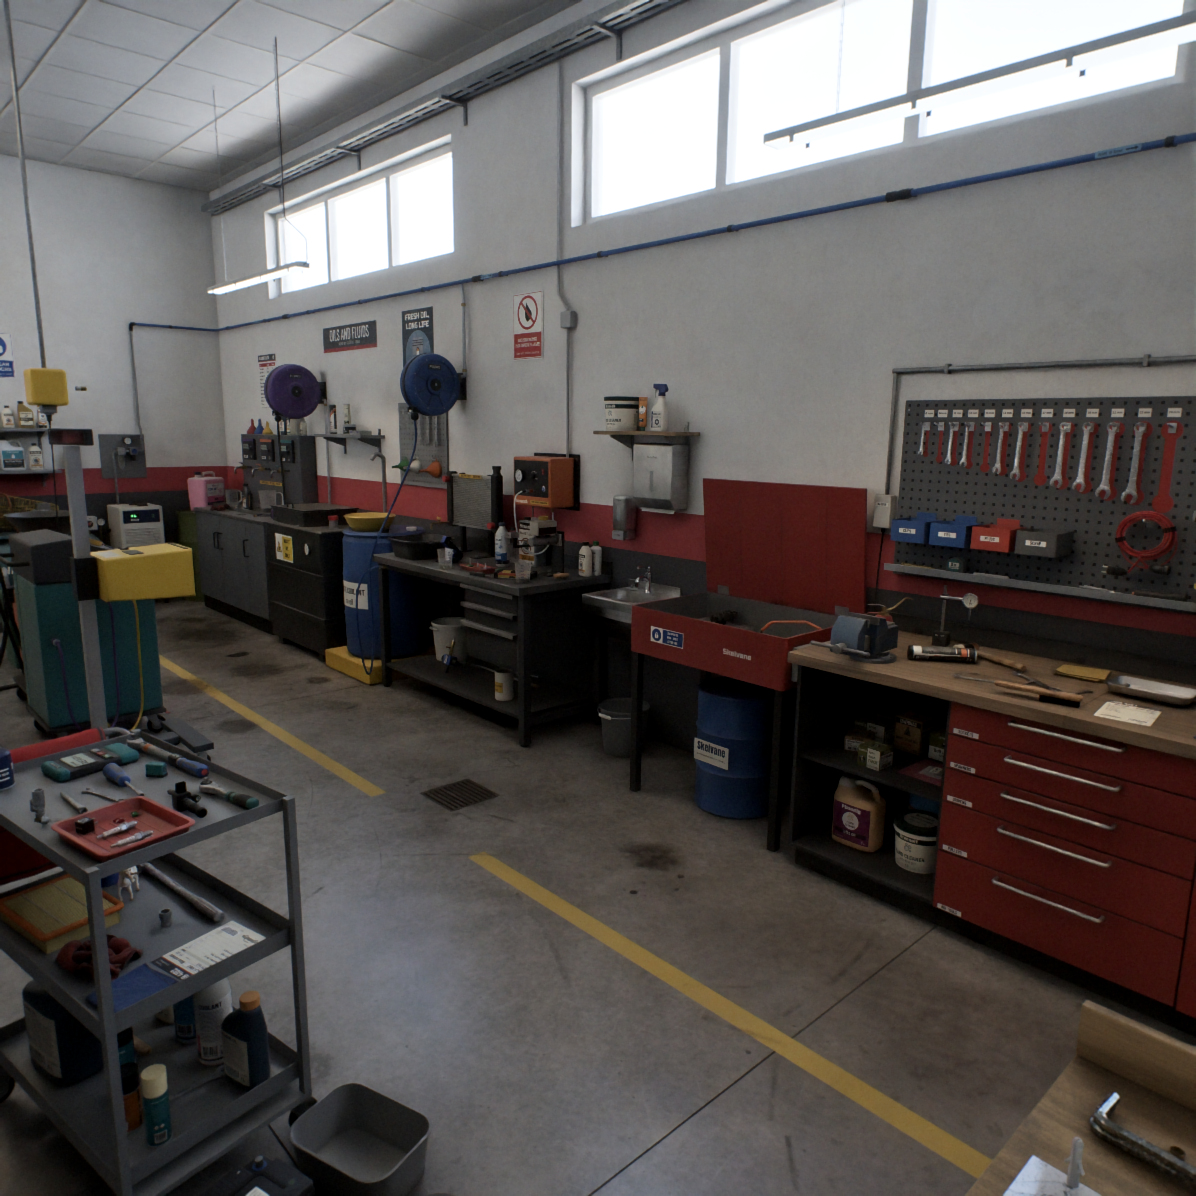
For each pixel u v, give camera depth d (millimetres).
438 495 6313
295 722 5189
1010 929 2880
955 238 3407
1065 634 3283
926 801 3476
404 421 6498
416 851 3632
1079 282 3108
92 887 1677
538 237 5189
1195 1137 1106
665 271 4503
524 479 5234
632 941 3013
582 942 3004
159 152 7456
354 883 3372
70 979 1936
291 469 7721
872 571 3841
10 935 2099
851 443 3842
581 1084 2353
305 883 3367
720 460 4386
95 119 6664
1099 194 3030
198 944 2071
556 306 5145
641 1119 2237
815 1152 2141
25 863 2307
